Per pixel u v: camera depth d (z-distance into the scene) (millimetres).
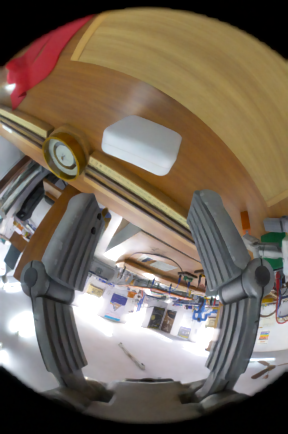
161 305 6056
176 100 116
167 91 109
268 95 56
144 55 70
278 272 176
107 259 4679
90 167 233
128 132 119
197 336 3553
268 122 85
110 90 129
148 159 126
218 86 82
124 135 115
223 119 114
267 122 86
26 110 150
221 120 116
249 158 137
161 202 259
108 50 63
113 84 120
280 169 120
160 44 53
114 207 362
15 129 174
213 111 111
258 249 134
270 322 1712
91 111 162
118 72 103
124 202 294
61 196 470
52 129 192
